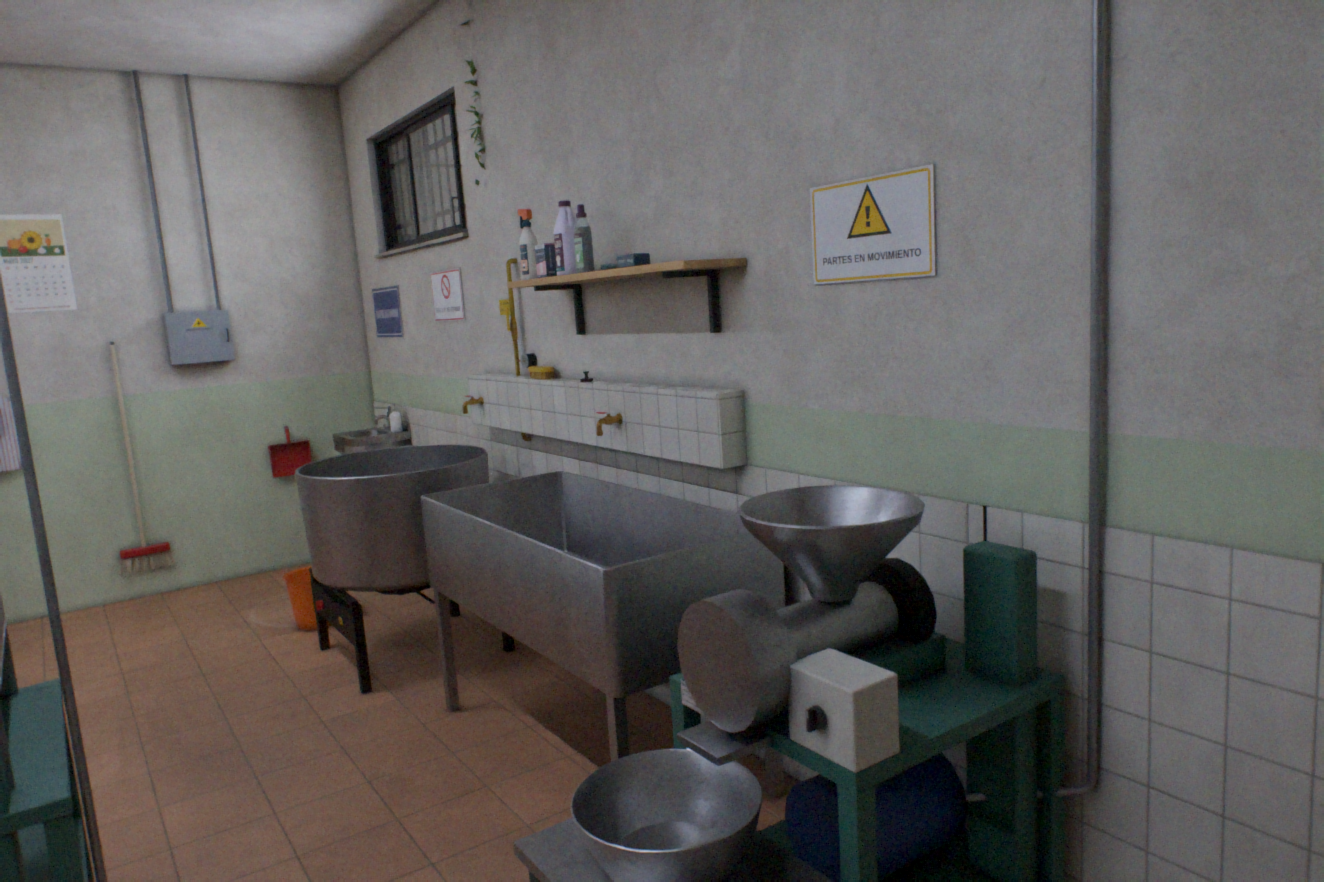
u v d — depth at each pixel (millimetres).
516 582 2876
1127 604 1941
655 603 2487
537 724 3465
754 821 1744
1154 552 1877
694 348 3094
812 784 2097
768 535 1894
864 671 1746
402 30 4797
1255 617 1734
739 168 2775
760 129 2674
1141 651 1930
